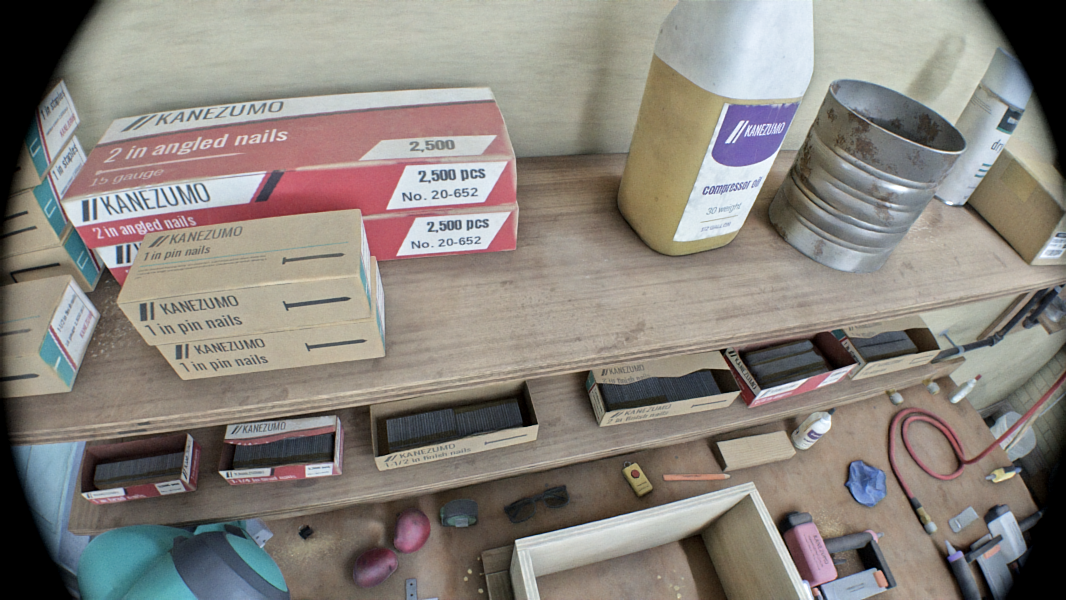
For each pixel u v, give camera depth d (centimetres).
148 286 24.0
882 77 53.0
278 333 28.0
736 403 68.2
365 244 30.3
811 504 108.2
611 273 39.7
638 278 39.6
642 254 41.8
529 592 69.6
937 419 126.8
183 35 33.7
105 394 27.7
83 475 48.1
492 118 37.2
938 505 109.6
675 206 37.7
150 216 29.8
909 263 45.3
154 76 35.2
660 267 40.8
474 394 62.2
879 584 91.8
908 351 74.8
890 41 49.2
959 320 119.1
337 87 40.6
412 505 100.6
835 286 41.5
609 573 95.1
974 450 121.3
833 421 124.5
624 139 52.2
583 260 40.5
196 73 36.2
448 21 38.8
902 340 76.4
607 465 110.9
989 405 226.7
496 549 92.8
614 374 64.2
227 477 51.9
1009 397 229.2
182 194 29.4
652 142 37.5
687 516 84.4
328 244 27.4
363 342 30.4
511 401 62.1
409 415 61.8
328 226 28.4
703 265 41.6
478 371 32.0
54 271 30.7
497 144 35.0
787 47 29.4
